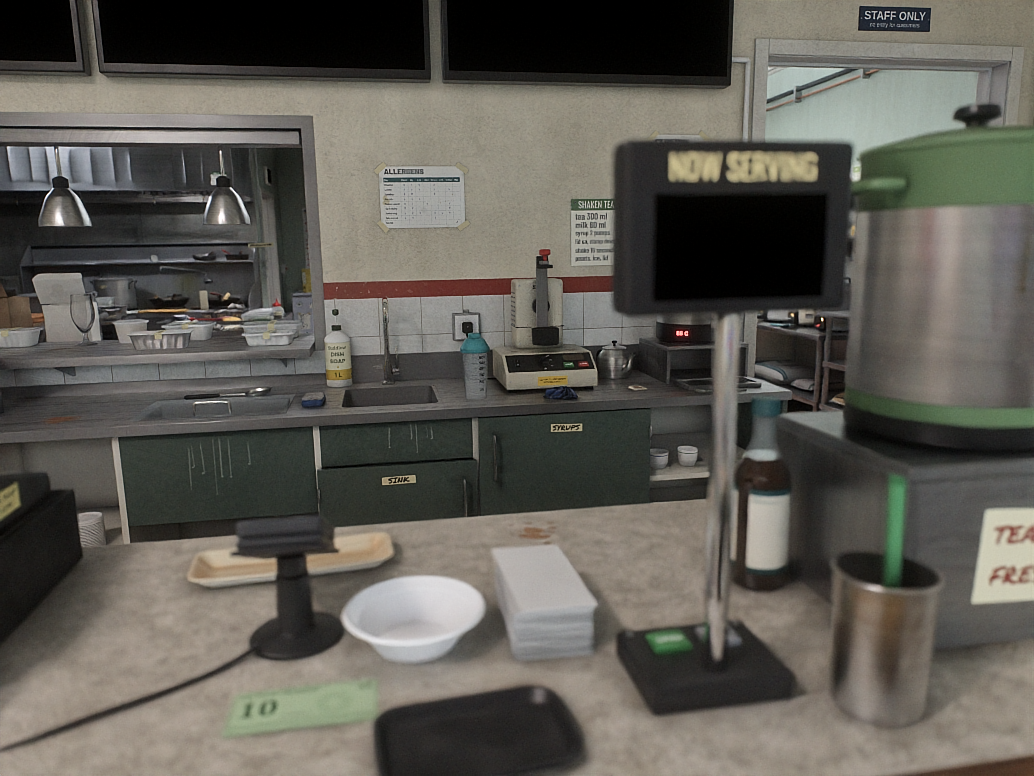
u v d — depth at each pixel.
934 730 0.645
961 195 0.732
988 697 0.690
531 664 0.758
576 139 2.683
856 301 0.852
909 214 0.768
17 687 0.733
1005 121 2.949
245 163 7.697
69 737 0.656
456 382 2.657
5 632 0.818
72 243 7.866
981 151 0.718
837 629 0.670
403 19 2.453
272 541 0.722
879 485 0.773
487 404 2.272
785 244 0.613
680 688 0.668
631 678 0.721
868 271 0.824
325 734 0.654
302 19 2.401
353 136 2.552
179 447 2.124
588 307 2.802
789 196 0.606
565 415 2.286
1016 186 0.714
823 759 0.611
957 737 0.635
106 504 2.613
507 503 2.305
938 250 0.751
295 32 2.404
